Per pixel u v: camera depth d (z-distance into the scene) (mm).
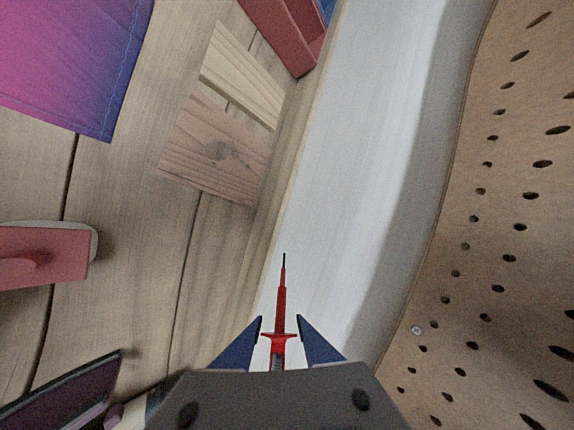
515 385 67
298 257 240
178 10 143
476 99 96
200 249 254
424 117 141
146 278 199
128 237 173
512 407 67
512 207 77
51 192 117
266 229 287
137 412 193
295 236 253
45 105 104
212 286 290
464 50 119
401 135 157
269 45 239
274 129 284
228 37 177
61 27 102
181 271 237
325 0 255
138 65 136
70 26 104
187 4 147
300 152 267
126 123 144
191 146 189
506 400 68
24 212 109
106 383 153
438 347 91
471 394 75
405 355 104
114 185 151
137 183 168
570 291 62
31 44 97
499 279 77
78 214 133
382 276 149
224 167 232
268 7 179
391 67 174
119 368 173
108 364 169
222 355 71
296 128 276
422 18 151
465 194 97
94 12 109
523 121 78
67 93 109
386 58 181
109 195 150
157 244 201
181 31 151
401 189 150
